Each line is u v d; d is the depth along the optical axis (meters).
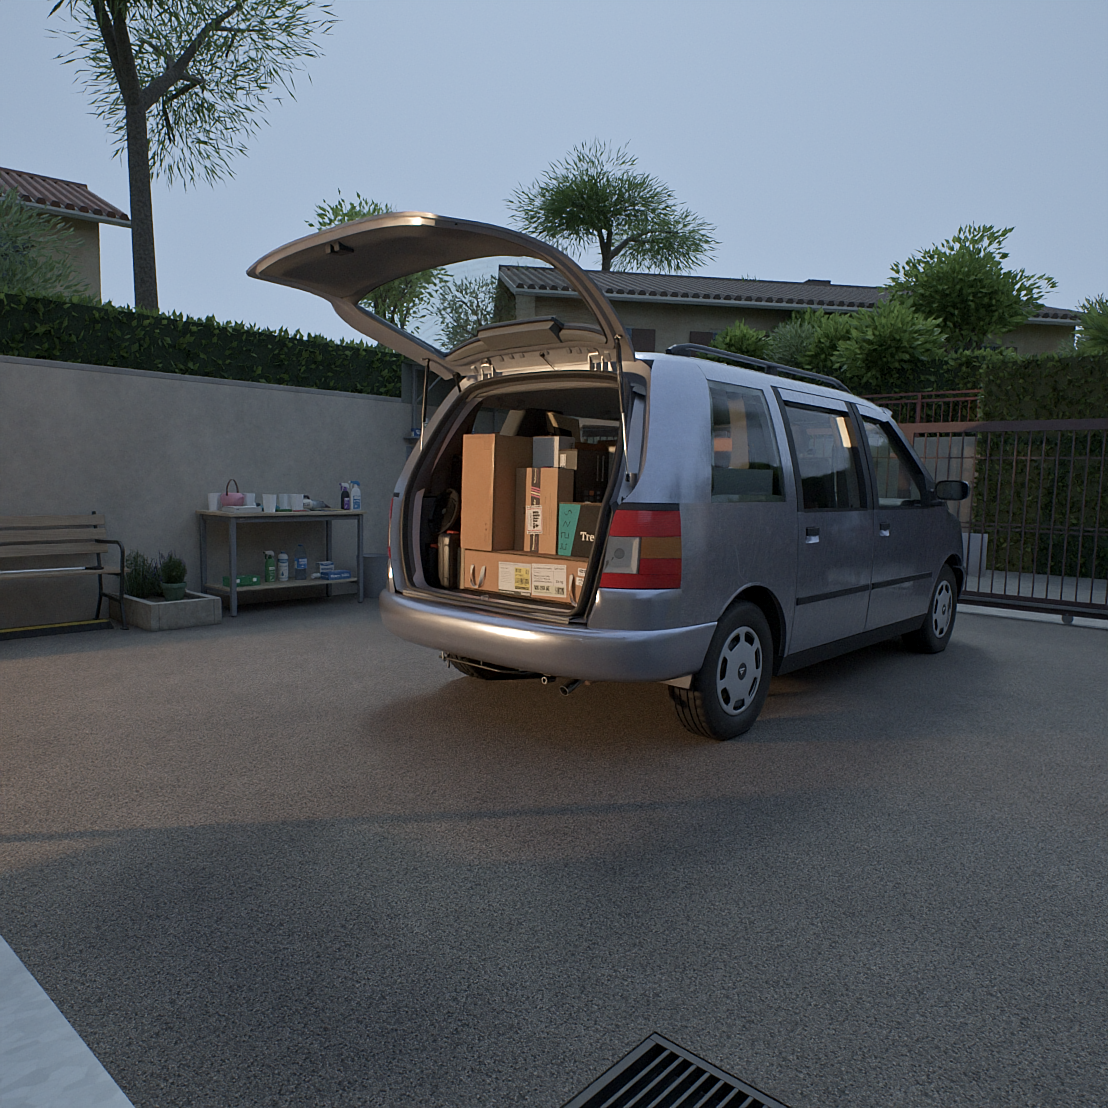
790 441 4.086
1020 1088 1.643
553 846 2.674
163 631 6.062
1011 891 2.446
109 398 6.445
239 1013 1.815
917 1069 1.690
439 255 3.223
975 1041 1.780
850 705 4.470
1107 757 3.699
